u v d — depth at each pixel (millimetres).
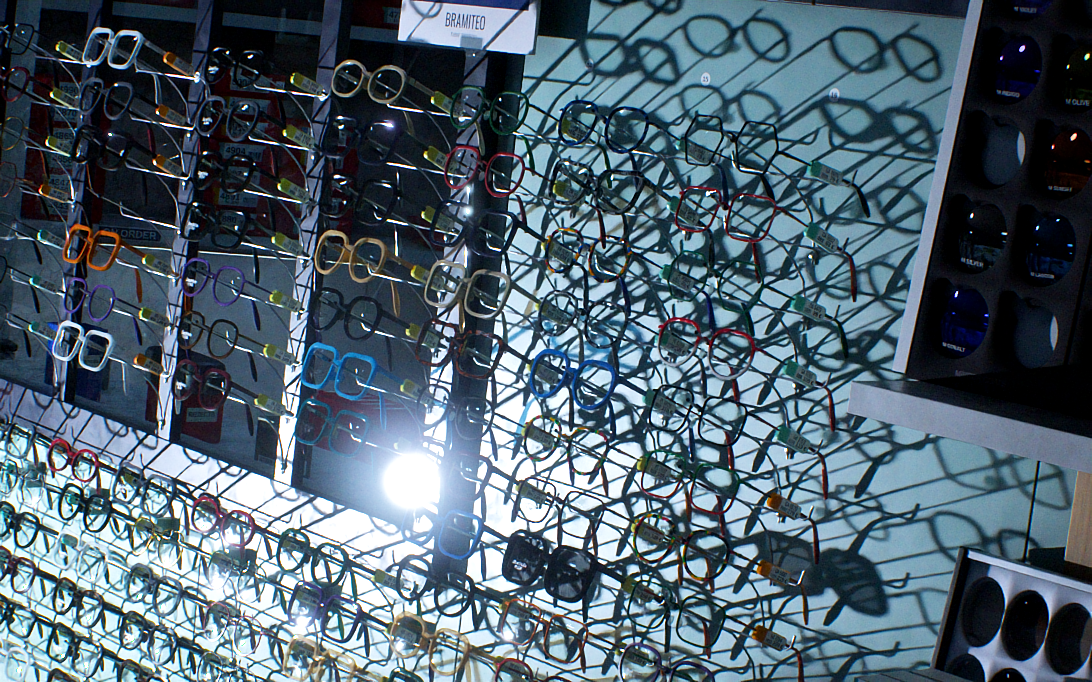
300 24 5079
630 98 2607
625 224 2573
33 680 3590
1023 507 2205
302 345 3018
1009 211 2081
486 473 2579
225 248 2888
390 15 5145
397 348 5538
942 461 2279
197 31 3206
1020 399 2047
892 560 2325
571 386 2677
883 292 2336
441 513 2638
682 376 2545
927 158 2294
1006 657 2156
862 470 2355
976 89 2124
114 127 5262
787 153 2255
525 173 2737
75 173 3446
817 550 2376
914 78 2306
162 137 5300
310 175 3007
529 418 2730
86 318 5300
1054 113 2058
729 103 2494
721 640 2499
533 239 2726
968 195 2117
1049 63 2068
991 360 2075
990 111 2110
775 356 2444
